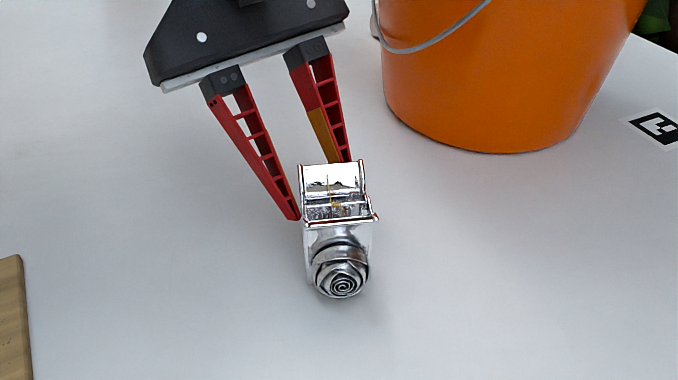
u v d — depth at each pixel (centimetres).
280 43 30.2
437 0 33.7
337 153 31.4
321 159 40.9
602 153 41.8
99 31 59.0
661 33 62.2
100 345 28.1
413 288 31.3
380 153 41.6
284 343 28.3
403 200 37.3
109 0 66.2
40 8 64.2
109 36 57.9
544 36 32.9
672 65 53.7
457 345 28.3
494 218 35.9
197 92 48.6
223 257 33.0
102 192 37.7
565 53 34.0
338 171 30.0
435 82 38.3
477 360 27.6
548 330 29.0
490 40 33.7
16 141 42.5
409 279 31.8
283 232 34.8
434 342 28.4
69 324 29.1
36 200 37.0
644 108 47.1
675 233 34.9
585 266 32.6
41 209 36.3
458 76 36.7
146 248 33.6
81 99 47.6
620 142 43.0
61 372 26.9
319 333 28.8
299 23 29.3
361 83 50.1
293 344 28.3
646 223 35.6
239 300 30.5
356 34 58.6
